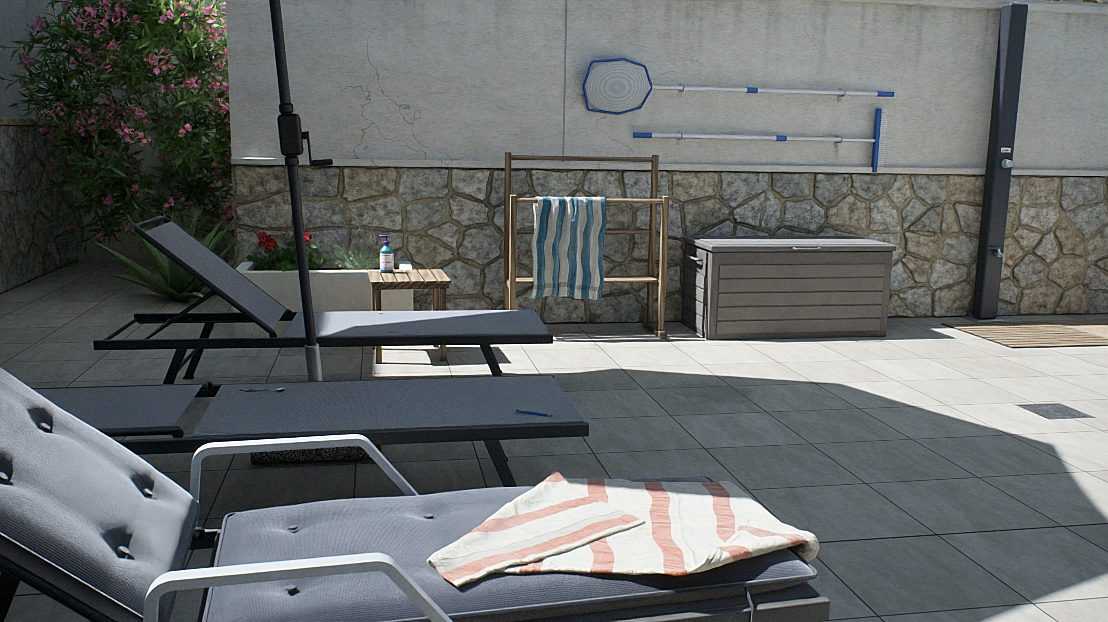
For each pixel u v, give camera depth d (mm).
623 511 2086
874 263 5905
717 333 5783
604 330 6019
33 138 7527
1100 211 6795
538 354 5327
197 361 4643
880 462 3655
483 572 1773
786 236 6236
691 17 6024
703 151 6192
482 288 6052
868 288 5922
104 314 6199
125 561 1625
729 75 6137
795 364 5216
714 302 5749
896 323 6449
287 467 3469
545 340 4277
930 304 6664
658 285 5846
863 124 6370
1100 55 6614
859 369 5132
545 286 5667
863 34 6260
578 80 5958
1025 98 6563
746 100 6187
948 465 3637
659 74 6049
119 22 6751
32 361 4936
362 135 5769
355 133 5759
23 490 1581
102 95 7742
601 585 1784
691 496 2180
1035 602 2564
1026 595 2603
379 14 5666
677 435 3934
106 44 7050
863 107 6349
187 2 7146
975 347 5744
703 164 6163
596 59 5957
